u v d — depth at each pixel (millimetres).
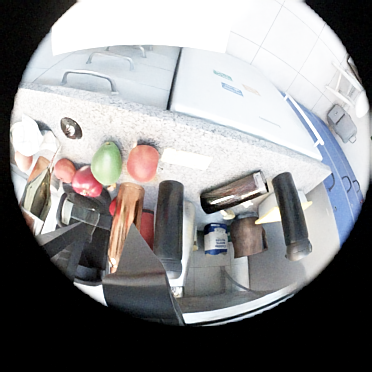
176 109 323
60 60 368
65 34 250
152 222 521
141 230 485
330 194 433
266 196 491
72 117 260
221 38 309
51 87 224
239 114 384
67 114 254
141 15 262
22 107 220
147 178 277
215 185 423
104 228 484
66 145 316
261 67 1035
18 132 240
